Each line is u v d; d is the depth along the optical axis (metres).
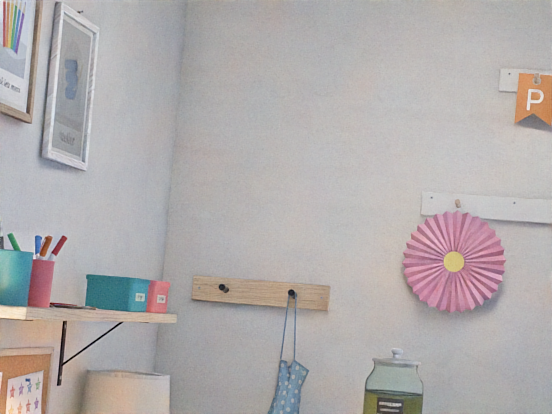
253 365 3.988
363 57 4.004
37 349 3.051
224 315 4.019
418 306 3.907
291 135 4.026
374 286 3.938
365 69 3.999
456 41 3.953
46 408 3.136
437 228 3.876
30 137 2.956
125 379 3.283
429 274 3.867
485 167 3.904
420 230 3.879
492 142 3.906
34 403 3.062
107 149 3.477
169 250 4.070
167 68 3.966
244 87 4.068
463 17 3.955
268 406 3.969
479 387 3.853
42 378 3.101
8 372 2.900
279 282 3.976
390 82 3.981
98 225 3.447
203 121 4.084
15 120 2.866
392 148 3.963
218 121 4.075
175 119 4.087
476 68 3.934
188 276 4.051
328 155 3.999
